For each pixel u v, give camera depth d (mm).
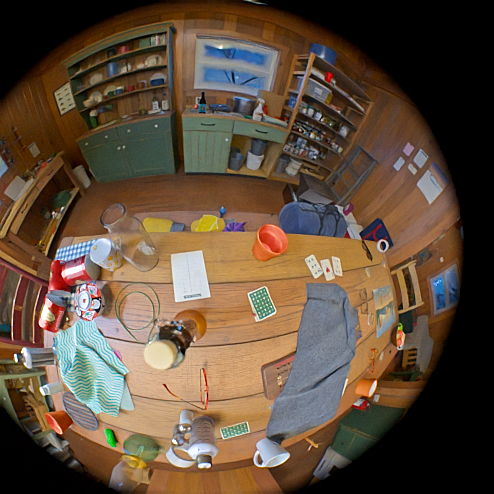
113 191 1634
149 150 1370
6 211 447
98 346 288
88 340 283
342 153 1239
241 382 283
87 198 1582
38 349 178
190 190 1654
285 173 1911
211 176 1812
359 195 1173
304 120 1168
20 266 728
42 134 584
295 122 1174
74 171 1460
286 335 346
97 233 1325
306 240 503
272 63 525
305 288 414
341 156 1237
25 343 206
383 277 445
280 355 318
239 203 1600
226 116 1006
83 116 794
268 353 323
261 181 1854
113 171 1535
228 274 425
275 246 430
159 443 147
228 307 383
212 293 398
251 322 365
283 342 336
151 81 691
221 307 382
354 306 378
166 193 1616
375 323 327
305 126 1117
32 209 888
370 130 533
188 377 287
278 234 408
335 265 460
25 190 553
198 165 1606
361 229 1121
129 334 327
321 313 366
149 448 124
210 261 441
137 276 405
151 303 374
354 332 292
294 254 470
